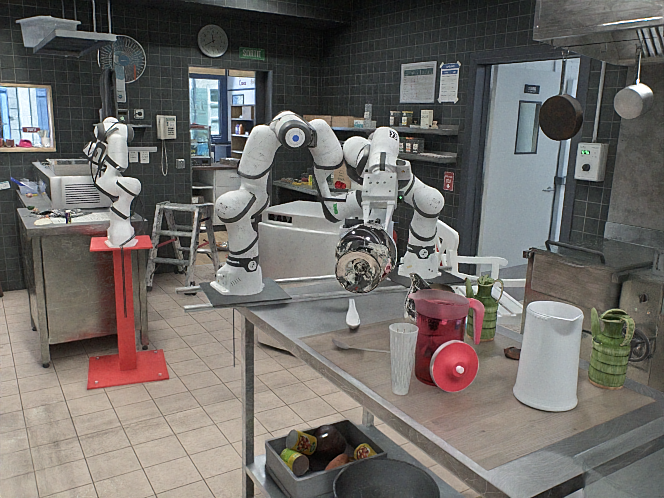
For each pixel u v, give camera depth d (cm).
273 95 605.3
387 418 139.1
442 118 476.2
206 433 291.9
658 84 325.1
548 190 500.4
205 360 378.5
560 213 561.3
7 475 253.8
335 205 222.7
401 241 537.6
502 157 467.1
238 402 324.4
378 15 535.8
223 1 502.8
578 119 276.9
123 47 519.5
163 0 484.6
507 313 358.9
